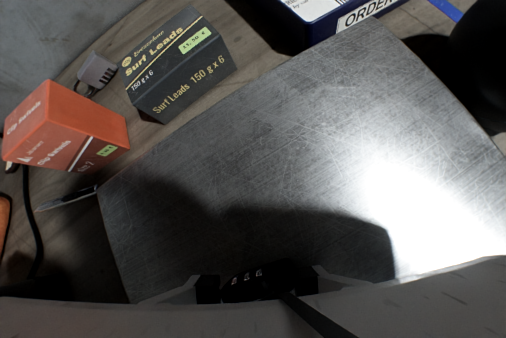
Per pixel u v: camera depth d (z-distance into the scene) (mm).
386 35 129
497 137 135
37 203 234
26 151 137
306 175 121
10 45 218
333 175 117
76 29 255
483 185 96
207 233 126
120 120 212
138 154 207
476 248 91
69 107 149
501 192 93
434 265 94
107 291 181
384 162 112
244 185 128
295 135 128
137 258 133
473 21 97
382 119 118
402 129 114
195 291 78
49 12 218
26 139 128
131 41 256
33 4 200
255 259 117
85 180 219
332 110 126
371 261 103
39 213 229
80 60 281
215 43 158
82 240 202
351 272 104
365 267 103
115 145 191
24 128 130
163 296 67
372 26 133
